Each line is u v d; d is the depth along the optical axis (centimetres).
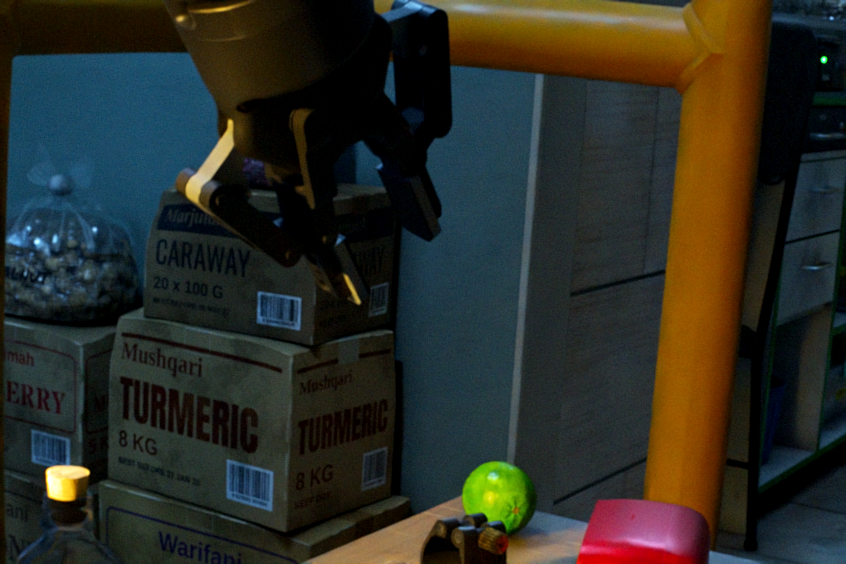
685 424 160.3
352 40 61.6
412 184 70.7
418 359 243.6
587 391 257.0
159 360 233.3
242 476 228.2
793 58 295.5
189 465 233.3
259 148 63.9
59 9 137.1
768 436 354.4
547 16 159.5
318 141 64.8
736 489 339.8
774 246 317.7
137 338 235.4
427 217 72.2
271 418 223.7
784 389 356.2
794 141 308.0
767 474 350.6
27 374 248.0
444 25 68.0
